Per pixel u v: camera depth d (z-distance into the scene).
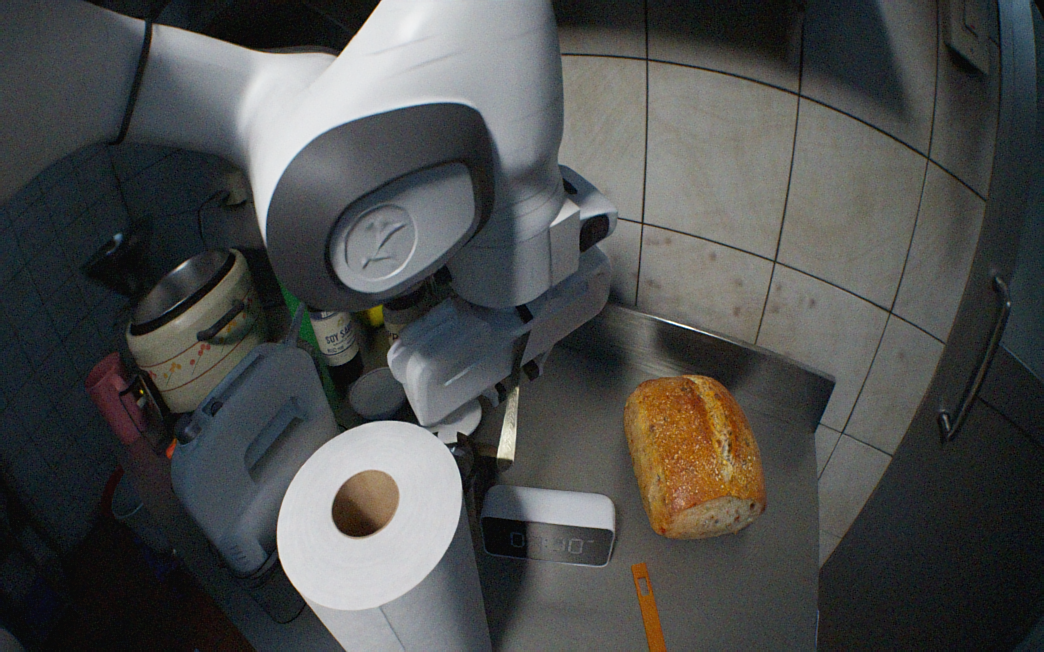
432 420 0.349
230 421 0.353
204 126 0.183
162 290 0.752
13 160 0.076
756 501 0.403
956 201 0.208
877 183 0.291
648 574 0.431
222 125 0.191
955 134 0.167
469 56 0.145
